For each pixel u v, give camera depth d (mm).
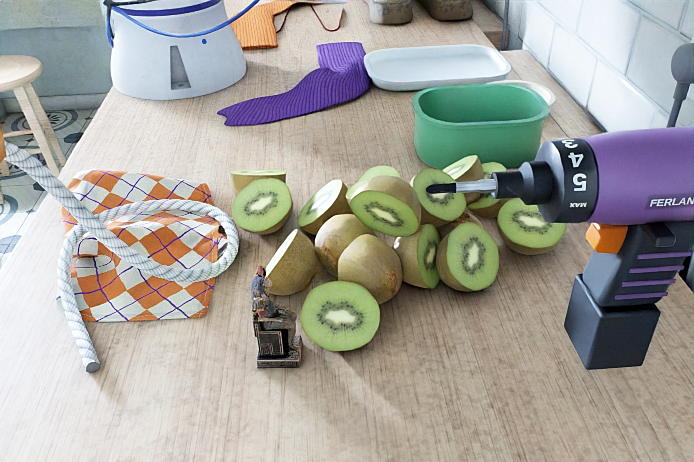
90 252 558
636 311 376
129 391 448
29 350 483
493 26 1112
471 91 740
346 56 992
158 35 842
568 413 423
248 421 424
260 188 593
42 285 548
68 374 462
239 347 481
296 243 508
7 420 429
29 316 515
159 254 561
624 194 319
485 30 1095
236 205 590
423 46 1034
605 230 352
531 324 494
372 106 842
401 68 942
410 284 537
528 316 501
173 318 508
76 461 401
